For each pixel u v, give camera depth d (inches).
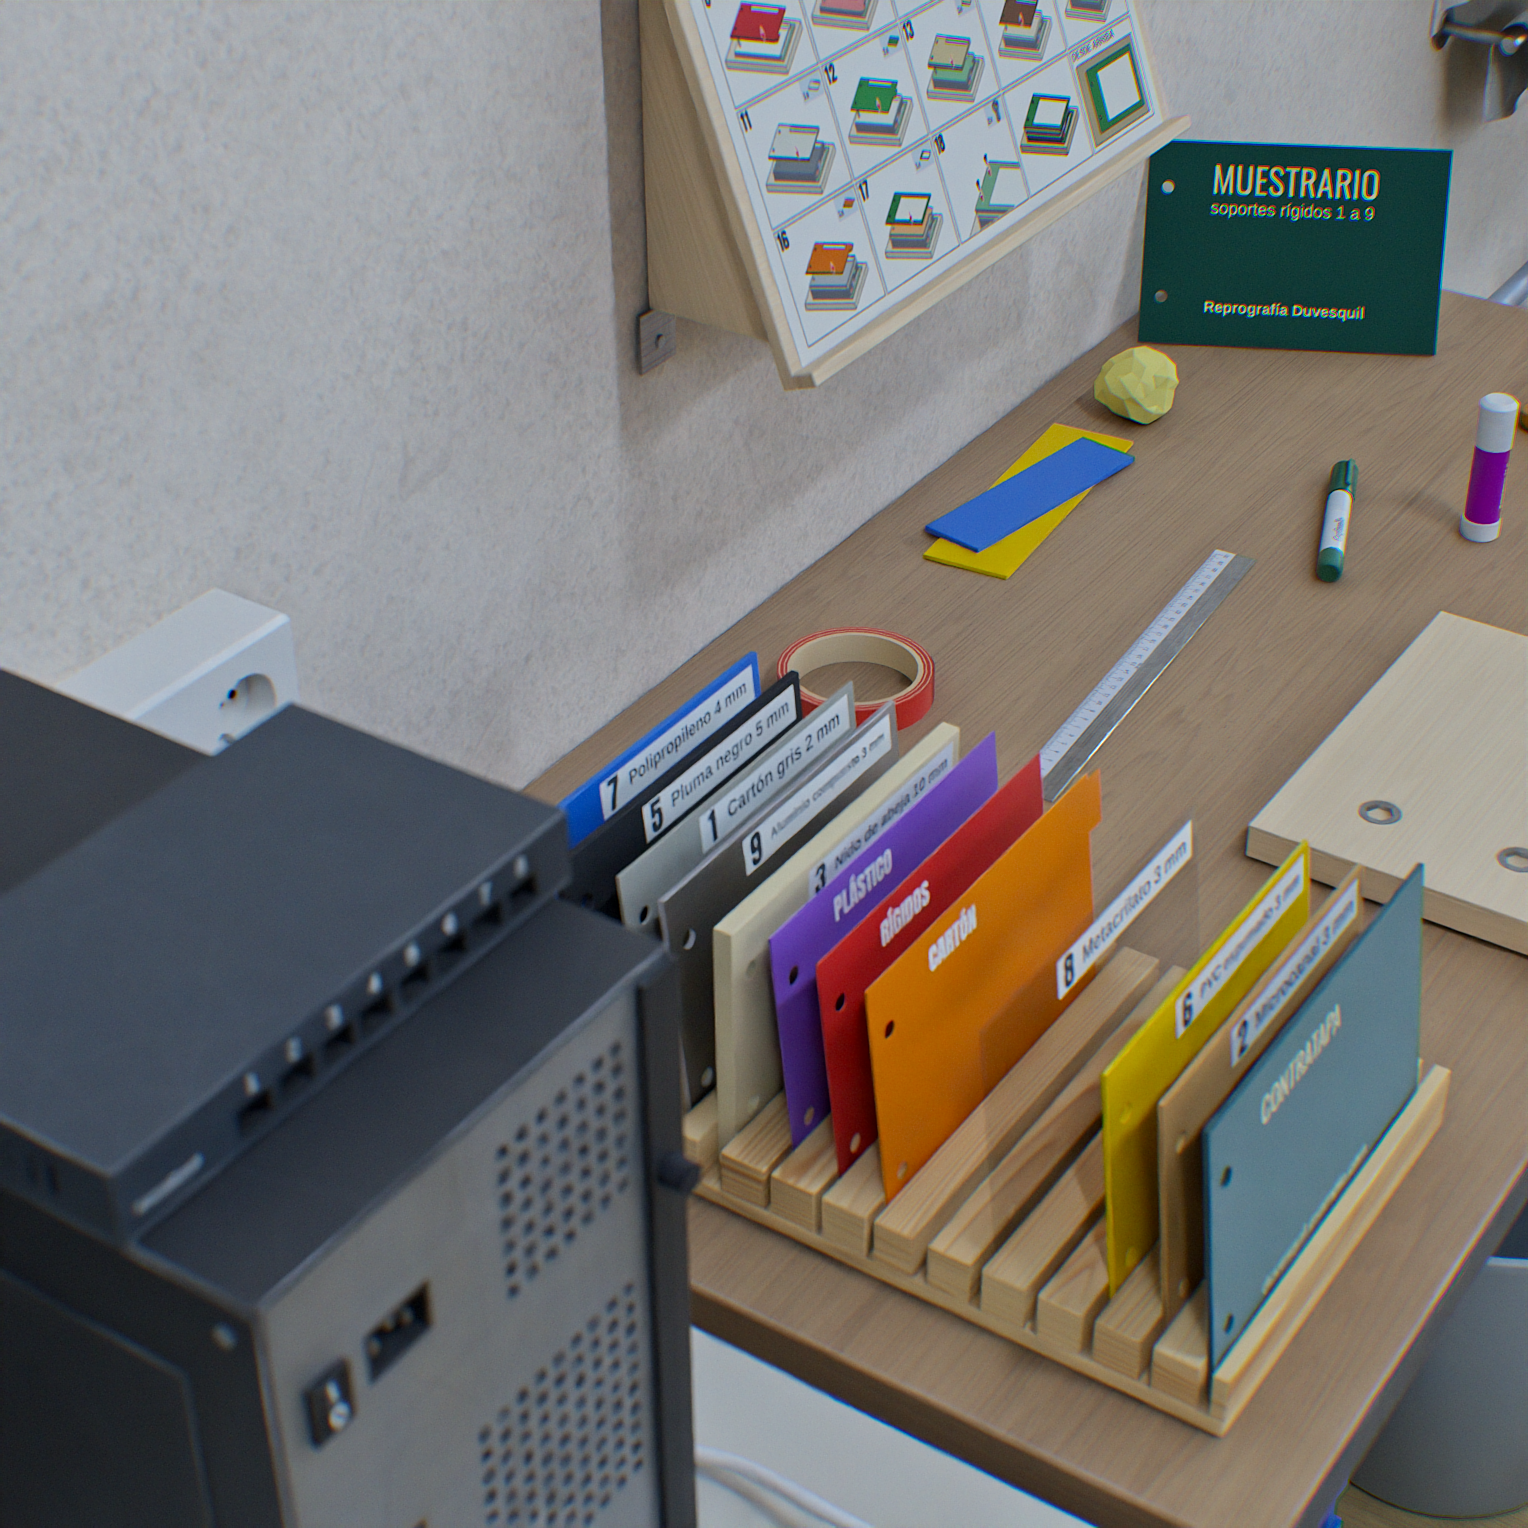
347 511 54.20
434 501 56.49
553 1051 30.67
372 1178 28.89
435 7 51.72
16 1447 31.89
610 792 52.77
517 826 32.08
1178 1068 47.64
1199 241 80.34
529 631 60.91
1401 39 94.64
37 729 36.03
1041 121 64.98
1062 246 77.41
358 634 55.74
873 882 50.84
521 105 54.83
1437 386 78.59
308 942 30.30
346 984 29.70
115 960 30.08
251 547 52.11
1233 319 80.62
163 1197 28.12
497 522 58.59
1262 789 62.10
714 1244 50.30
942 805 52.46
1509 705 63.13
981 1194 49.33
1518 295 95.06
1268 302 80.41
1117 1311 46.92
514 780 62.27
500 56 53.79
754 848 51.30
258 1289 27.57
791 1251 50.13
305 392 52.03
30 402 46.18
